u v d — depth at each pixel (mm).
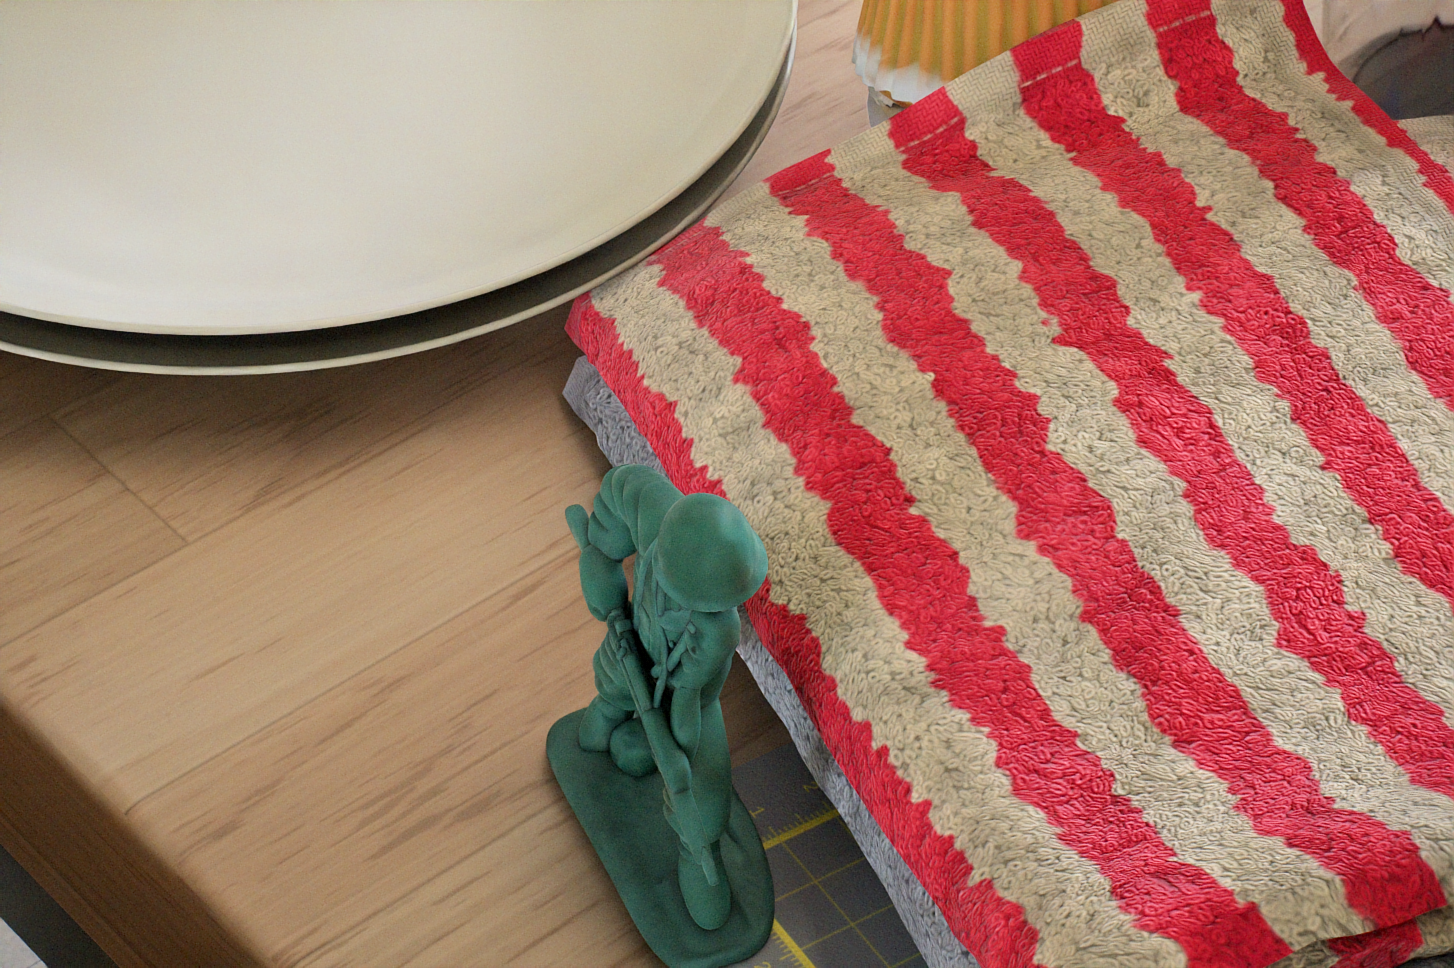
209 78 729
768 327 636
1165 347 622
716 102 709
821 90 754
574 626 644
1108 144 679
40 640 640
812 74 758
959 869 544
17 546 656
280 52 736
